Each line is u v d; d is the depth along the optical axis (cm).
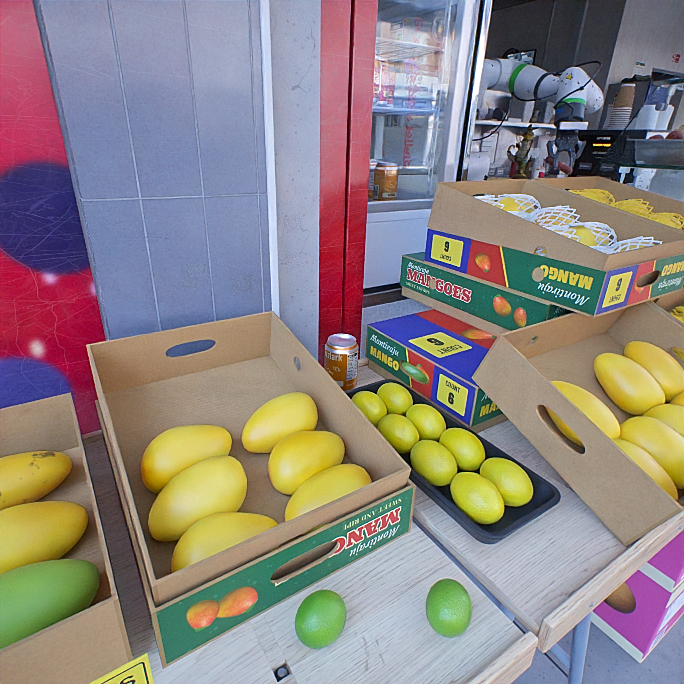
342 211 95.8
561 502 64.5
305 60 79.5
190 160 73.3
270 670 43.3
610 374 75.3
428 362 82.3
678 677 111.8
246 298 87.6
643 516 55.1
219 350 79.4
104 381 70.7
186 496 51.4
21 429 66.6
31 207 68.2
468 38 111.5
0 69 61.2
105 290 73.4
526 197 105.5
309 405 66.7
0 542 48.1
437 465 63.9
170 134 70.4
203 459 57.8
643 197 120.3
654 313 85.6
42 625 42.3
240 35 70.8
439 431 73.0
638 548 56.0
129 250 73.2
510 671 44.0
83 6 59.8
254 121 76.5
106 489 64.3
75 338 78.1
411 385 87.9
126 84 65.2
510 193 112.0
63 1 58.6
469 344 88.5
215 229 79.5
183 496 51.4
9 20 60.0
